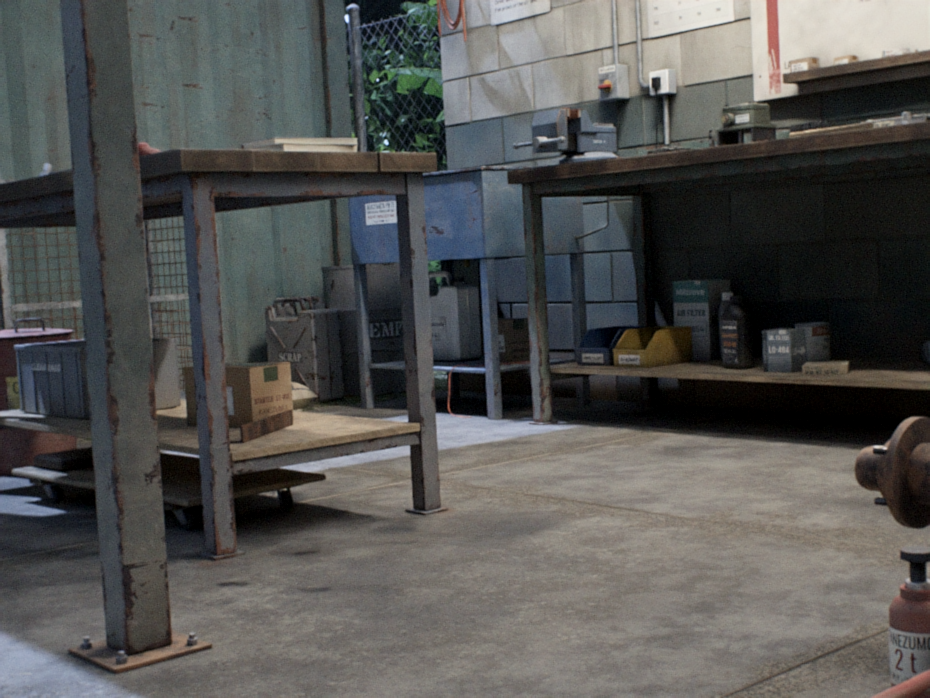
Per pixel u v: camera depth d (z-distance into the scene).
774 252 4.698
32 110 5.502
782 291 4.686
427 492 3.183
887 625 2.081
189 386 3.344
